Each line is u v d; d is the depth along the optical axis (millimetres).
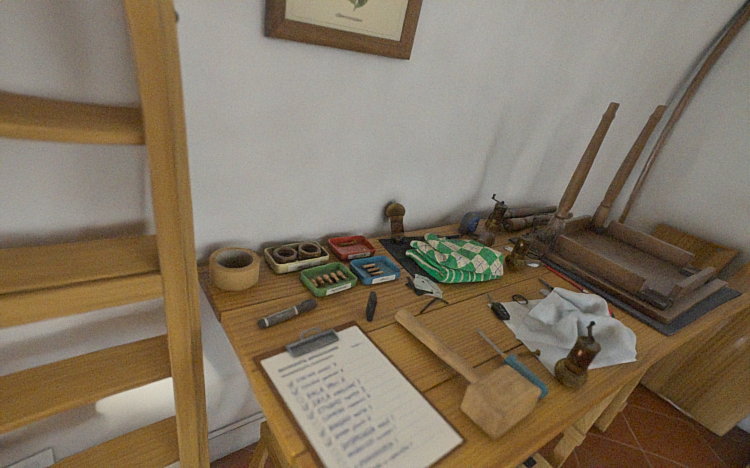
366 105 982
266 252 956
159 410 1103
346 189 1080
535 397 680
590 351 742
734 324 1848
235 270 836
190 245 726
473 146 1294
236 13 729
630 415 1879
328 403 648
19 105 573
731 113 1830
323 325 811
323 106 917
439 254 1050
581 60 1389
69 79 652
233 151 851
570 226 1403
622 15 1388
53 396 698
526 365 826
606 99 1614
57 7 616
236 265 924
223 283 842
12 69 623
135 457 845
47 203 717
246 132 847
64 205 731
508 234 1401
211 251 943
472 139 1273
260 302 839
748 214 1829
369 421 634
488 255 1082
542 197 1730
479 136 1286
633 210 2137
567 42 1298
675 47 1695
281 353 721
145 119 587
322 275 959
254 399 1312
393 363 752
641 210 2108
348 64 901
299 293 891
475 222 1329
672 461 1721
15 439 924
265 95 830
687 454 1770
